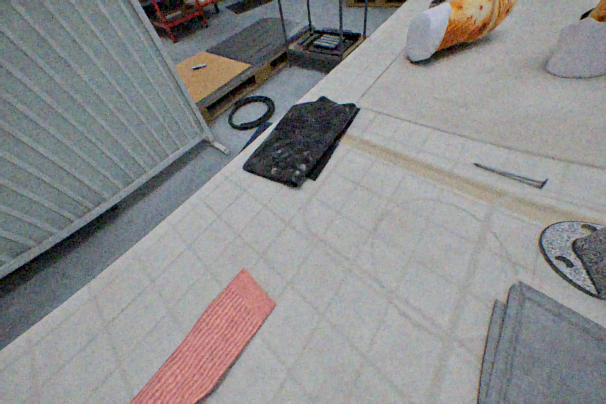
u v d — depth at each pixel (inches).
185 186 63.02
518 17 18.93
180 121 62.11
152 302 9.64
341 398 6.81
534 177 10.20
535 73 14.43
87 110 47.70
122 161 55.30
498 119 12.68
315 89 18.27
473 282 8.08
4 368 9.25
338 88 17.74
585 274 7.68
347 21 120.62
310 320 8.18
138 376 8.13
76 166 49.79
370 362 7.19
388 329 7.63
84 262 52.82
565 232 8.50
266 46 96.21
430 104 14.54
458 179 10.75
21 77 41.37
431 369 6.89
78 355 8.96
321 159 13.05
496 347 6.88
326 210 10.96
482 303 7.68
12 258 48.81
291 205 11.51
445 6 15.76
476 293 7.87
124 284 10.40
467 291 7.95
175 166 69.34
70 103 46.02
